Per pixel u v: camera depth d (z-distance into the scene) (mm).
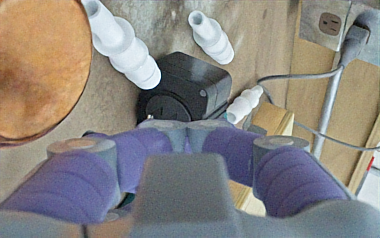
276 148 159
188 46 395
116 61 284
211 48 397
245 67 557
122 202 400
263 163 155
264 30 568
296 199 121
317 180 127
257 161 165
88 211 121
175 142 186
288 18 646
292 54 750
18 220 86
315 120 867
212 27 380
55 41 178
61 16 176
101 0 273
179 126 190
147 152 173
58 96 191
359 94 757
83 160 141
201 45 387
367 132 828
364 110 784
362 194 1350
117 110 333
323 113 790
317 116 855
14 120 176
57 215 110
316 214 95
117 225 83
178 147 188
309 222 93
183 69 340
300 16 614
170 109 341
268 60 637
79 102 290
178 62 347
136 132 176
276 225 88
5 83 165
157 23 335
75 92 199
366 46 604
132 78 308
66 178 126
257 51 576
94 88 298
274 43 631
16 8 157
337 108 810
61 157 142
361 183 1016
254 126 676
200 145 188
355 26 580
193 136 188
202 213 59
